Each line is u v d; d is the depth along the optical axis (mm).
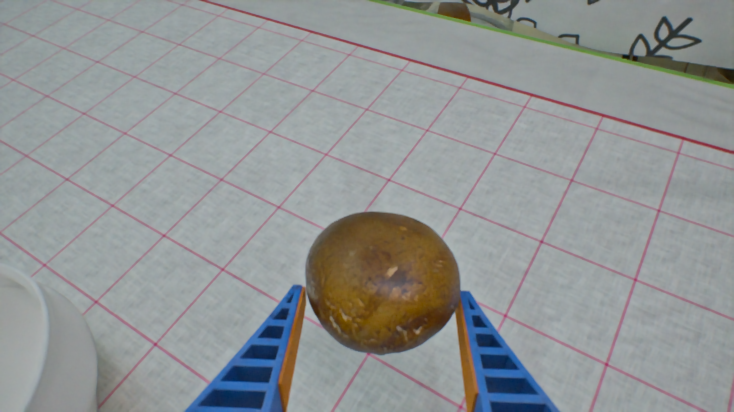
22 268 338
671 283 288
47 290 243
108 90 461
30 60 507
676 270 293
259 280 315
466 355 164
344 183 361
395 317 160
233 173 377
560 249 309
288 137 398
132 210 363
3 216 370
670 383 254
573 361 265
